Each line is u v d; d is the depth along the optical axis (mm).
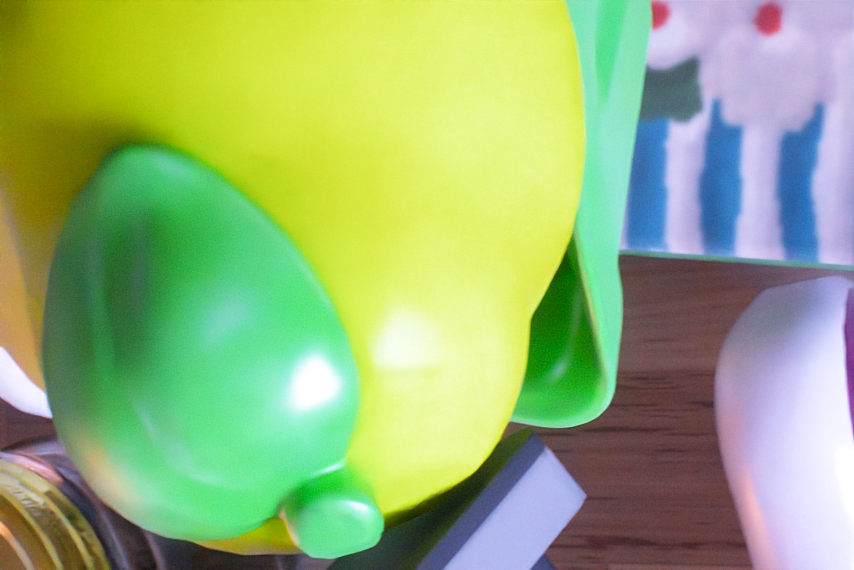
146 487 169
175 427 165
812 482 453
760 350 461
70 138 176
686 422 533
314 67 173
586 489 544
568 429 547
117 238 170
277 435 166
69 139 176
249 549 182
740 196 453
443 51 178
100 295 169
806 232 447
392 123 174
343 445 170
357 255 169
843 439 453
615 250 249
